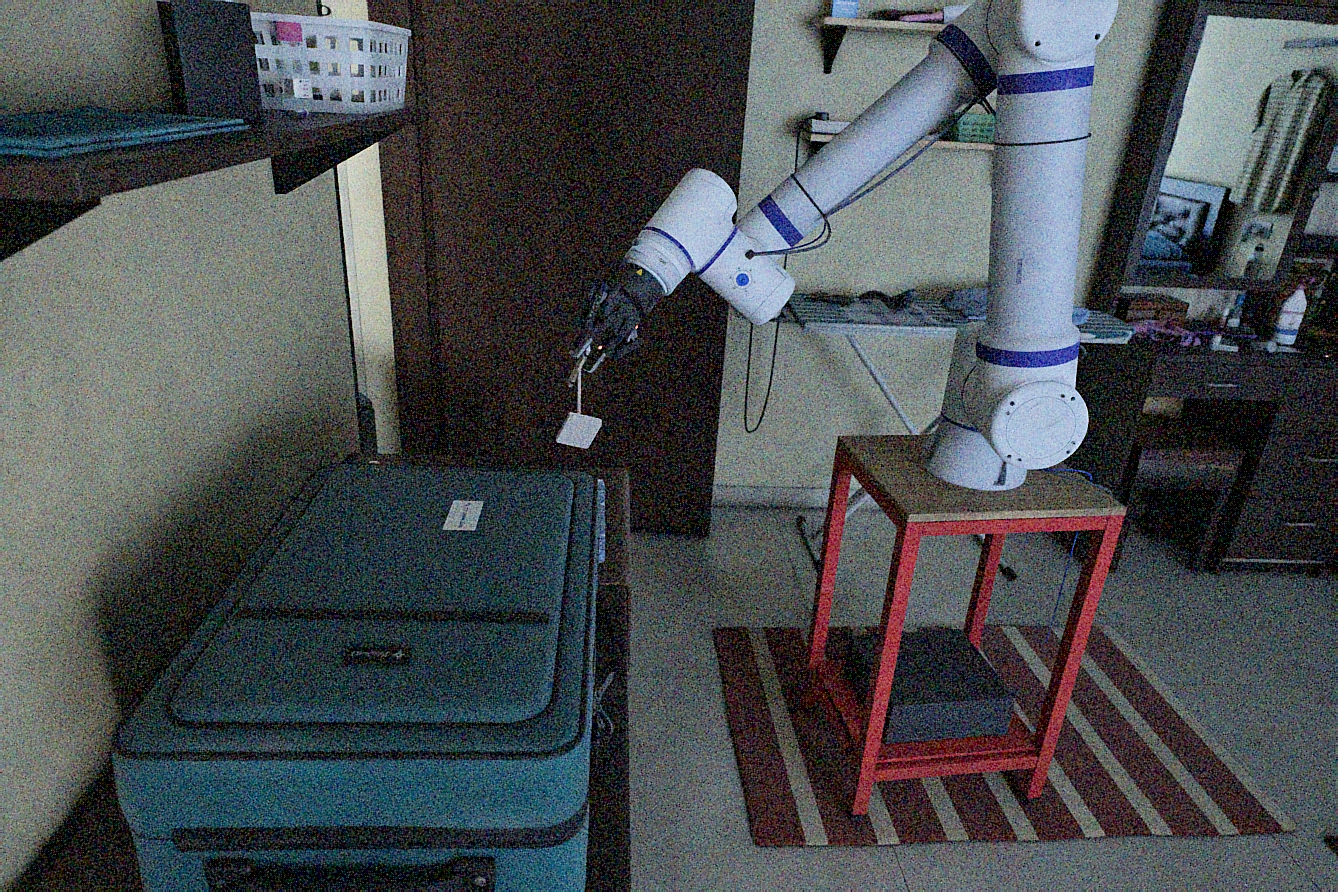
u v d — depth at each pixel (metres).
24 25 0.775
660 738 2.005
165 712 0.666
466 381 2.724
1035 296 1.331
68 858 0.809
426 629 0.768
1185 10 2.444
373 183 2.619
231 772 0.638
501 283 2.591
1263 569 2.889
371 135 1.330
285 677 0.700
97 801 0.922
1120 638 2.472
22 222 0.561
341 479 1.031
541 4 2.285
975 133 2.487
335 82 1.093
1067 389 1.364
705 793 1.859
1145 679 2.302
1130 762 2.009
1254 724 2.175
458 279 2.595
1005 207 1.310
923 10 2.510
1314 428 2.637
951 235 2.777
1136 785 1.943
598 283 1.373
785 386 2.956
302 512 0.965
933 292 2.850
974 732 1.832
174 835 0.658
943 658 1.922
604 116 2.384
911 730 1.798
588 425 1.238
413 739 0.656
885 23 2.337
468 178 2.476
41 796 0.830
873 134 1.399
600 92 2.360
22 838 0.805
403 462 1.638
